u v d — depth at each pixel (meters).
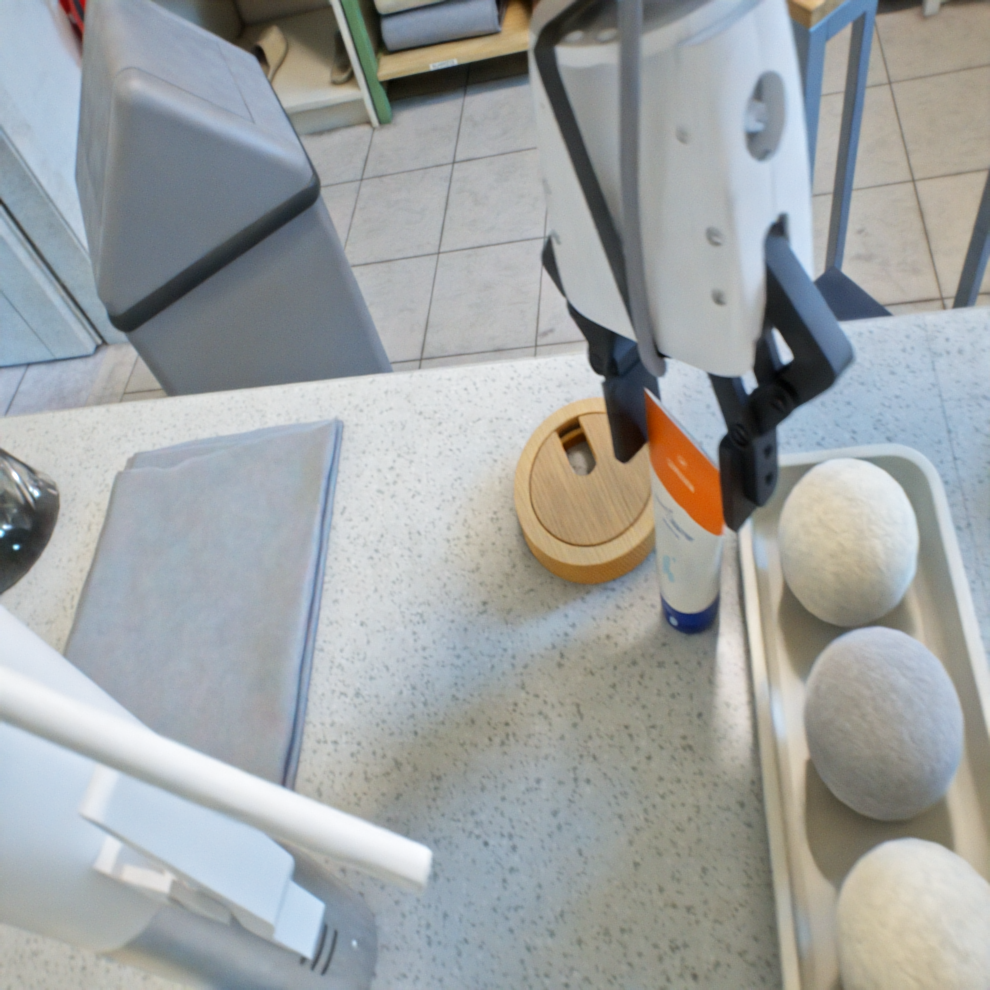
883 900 0.292
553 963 0.370
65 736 0.140
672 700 0.414
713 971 0.352
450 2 2.193
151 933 0.248
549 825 0.400
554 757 0.416
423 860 0.155
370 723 0.451
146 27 1.175
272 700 0.459
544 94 0.275
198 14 2.446
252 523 0.537
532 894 0.386
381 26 2.253
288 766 0.446
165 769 0.144
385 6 2.198
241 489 0.553
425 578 0.488
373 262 2.100
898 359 0.478
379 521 0.518
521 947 0.376
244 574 0.519
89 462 0.616
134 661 0.505
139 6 1.218
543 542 0.458
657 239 0.264
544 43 0.241
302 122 2.448
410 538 0.506
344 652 0.478
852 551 0.359
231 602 0.510
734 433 0.300
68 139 1.948
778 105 0.242
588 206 0.274
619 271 0.285
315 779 0.444
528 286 1.909
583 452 0.504
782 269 0.257
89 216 1.216
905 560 0.361
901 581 0.364
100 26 1.133
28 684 0.140
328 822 0.151
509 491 0.504
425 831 0.414
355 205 2.239
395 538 0.509
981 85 1.847
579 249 0.303
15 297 2.071
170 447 0.595
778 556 0.434
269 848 0.233
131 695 0.491
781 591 0.424
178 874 0.203
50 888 0.209
